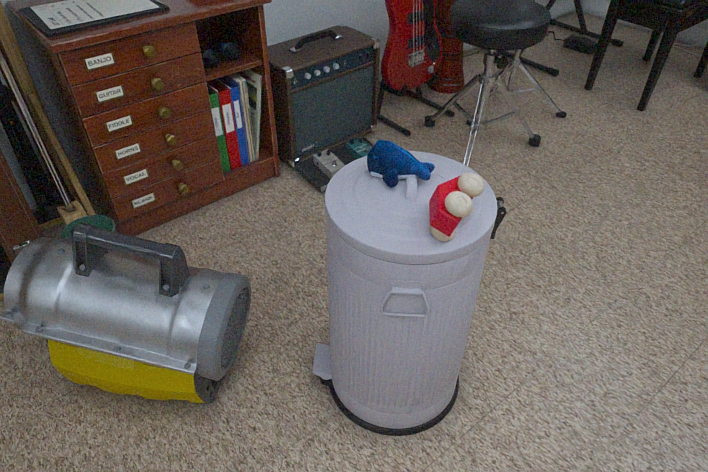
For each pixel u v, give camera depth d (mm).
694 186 1972
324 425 1238
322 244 1715
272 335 1436
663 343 1423
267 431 1225
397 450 1193
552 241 1734
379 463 1170
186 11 1443
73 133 1612
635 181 1994
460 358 1163
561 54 2905
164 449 1191
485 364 1369
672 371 1356
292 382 1325
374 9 2375
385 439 1212
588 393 1306
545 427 1237
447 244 872
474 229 900
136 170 1588
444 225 838
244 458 1177
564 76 2691
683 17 2154
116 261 1144
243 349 1400
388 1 2015
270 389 1309
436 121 2332
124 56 1396
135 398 1288
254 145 1880
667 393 1308
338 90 2004
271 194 1918
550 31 3154
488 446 1201
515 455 1186
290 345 1411
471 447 1199
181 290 1112
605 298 1545
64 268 1110
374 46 1992
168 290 1099
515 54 2263
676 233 1768
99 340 1117
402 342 1007
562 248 1708
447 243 874
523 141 2208
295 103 1894
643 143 2202
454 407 1275
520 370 1356
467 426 1238
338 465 1166
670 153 2145
